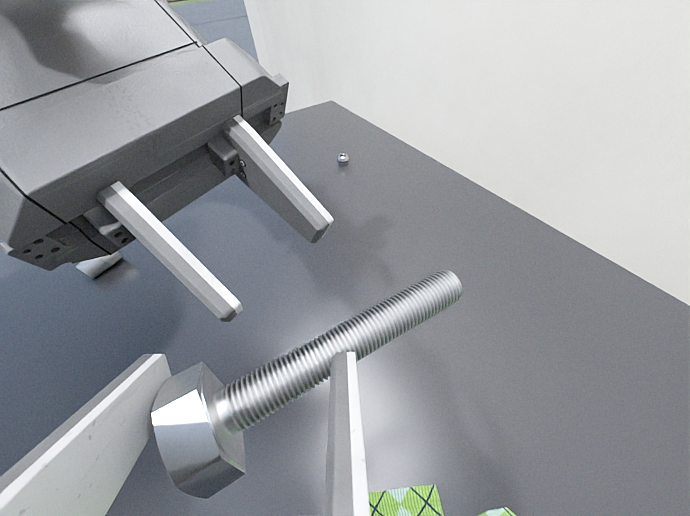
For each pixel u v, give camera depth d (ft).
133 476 0.784
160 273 1.294
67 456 0.228
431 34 1.971
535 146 1.676
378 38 2.433
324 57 3.329
